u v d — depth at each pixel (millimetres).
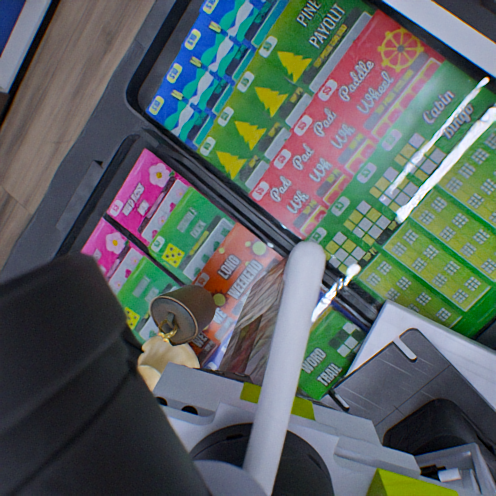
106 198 597
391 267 479
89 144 1686
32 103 1756
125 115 1622
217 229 539
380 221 472
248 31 488
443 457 350
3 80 1662
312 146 480
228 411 157
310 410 169
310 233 495
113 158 557
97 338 51
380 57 447
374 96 455
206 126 522
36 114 1757
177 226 552
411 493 149
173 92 525
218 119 508
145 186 559
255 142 503
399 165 456
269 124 495
